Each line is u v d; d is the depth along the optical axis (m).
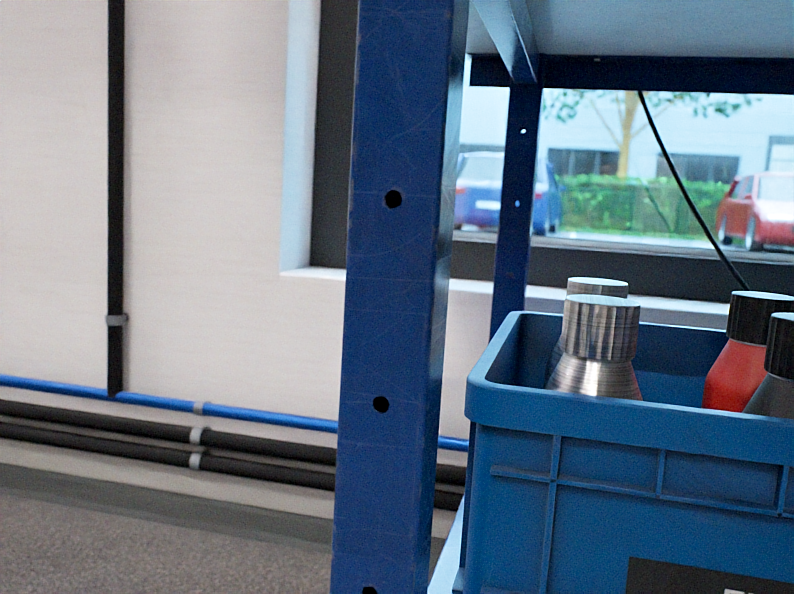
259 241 1.205
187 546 1.235
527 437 0.403
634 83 0.963
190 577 1.139
